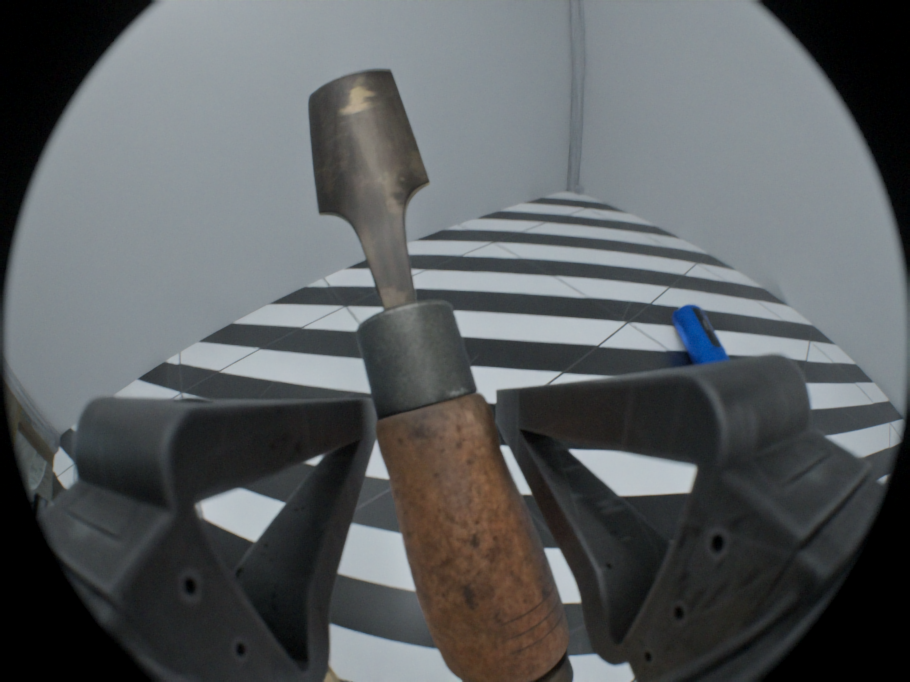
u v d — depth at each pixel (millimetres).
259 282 473
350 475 73
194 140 301
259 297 485
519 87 539
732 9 227
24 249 164
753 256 478
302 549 52
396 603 216
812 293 388
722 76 345
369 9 320
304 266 508
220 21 217
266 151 375
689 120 456
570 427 57
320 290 515
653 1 338
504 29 443
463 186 604
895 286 202
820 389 308
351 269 552
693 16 302
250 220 415
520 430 84
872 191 192
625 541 51
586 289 483
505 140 596
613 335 413
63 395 290
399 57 396
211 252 400
